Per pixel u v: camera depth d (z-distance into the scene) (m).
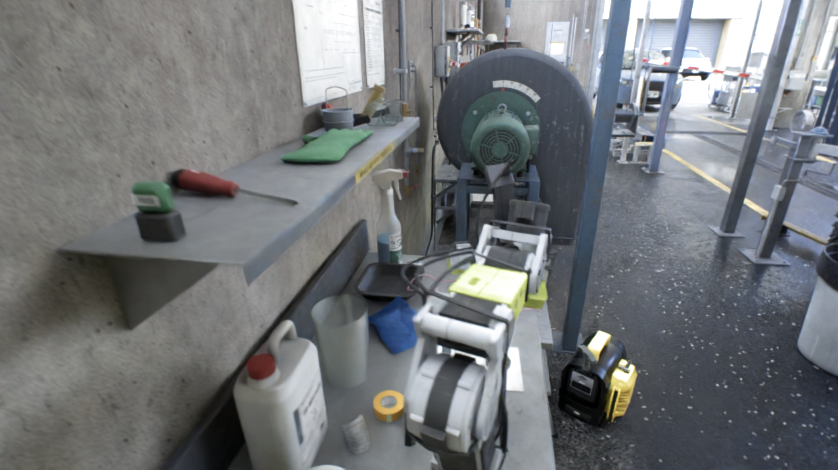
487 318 0.388
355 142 0.839
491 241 0.585
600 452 1.716
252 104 0.766
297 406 0.633
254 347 0.823
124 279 0.491
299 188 0.602
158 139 0.554
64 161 0.430
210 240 0.439
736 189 3.561
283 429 0.618
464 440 0.354
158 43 0.542
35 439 0.415
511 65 2.189
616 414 1.819
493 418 0.387
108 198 0.485
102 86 0.467
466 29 3.278
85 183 0.455
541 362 0.937
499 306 0.397
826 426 1.804
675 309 2.654
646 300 2.755
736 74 8.919
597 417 1.808
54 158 0.420
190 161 0.617
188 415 0.642
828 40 10.632
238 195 0.577
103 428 0.494
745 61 9.499
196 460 0.616
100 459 0.491
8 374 0.387
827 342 2.077
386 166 1.750
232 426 0.704
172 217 0.428
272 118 0.838
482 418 0.362
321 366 0.931
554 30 6.976
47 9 0.401
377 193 1.639
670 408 1.920
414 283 1.247
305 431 0.664
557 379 2.106
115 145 0.490
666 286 2.913
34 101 0.397
